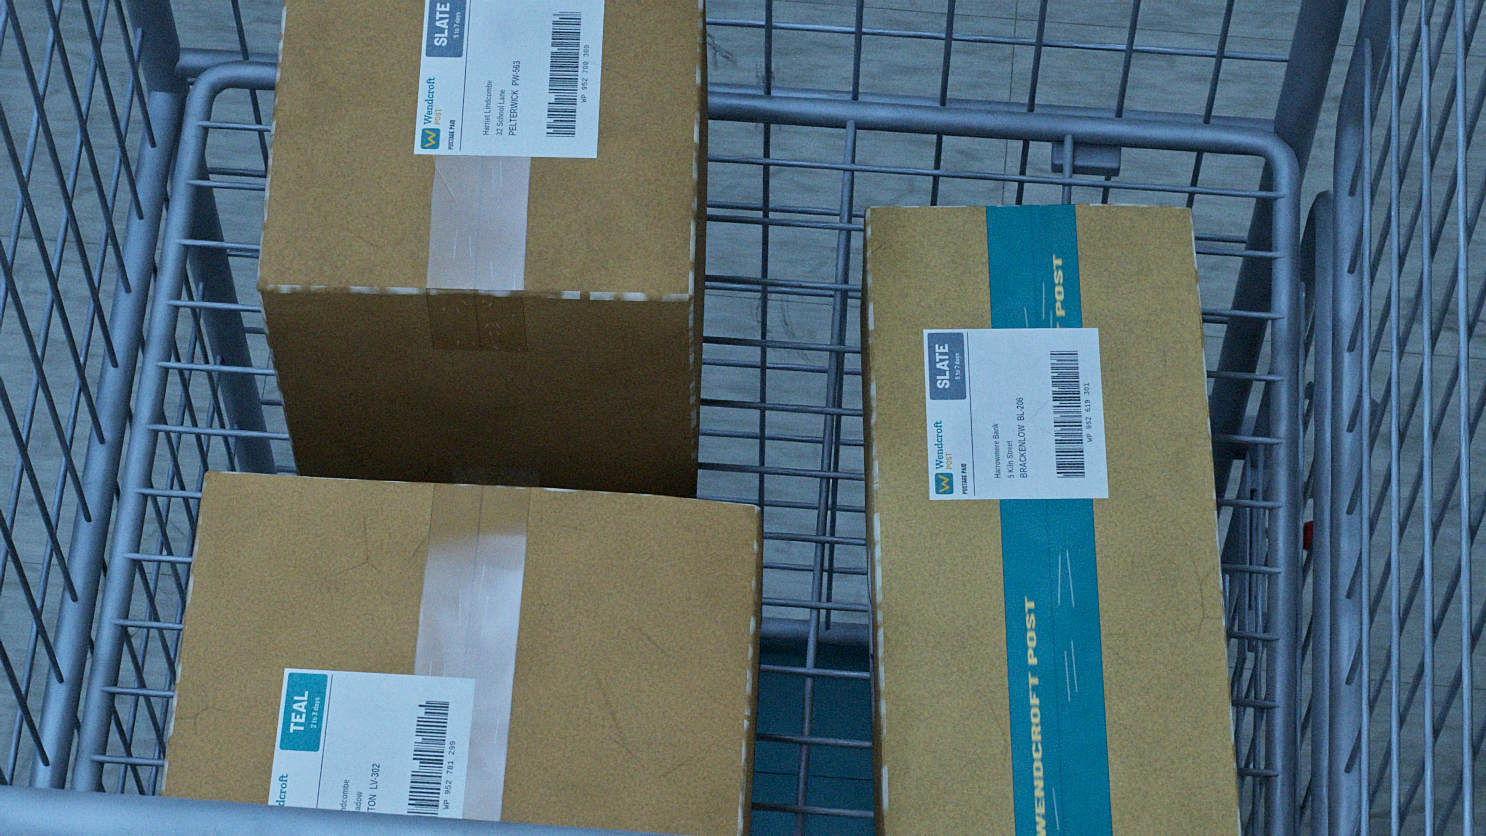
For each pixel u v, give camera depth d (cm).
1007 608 196.7
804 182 337.0
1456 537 321.0
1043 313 204.8
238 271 332.9
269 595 188.3
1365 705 194.6
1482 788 310.5
